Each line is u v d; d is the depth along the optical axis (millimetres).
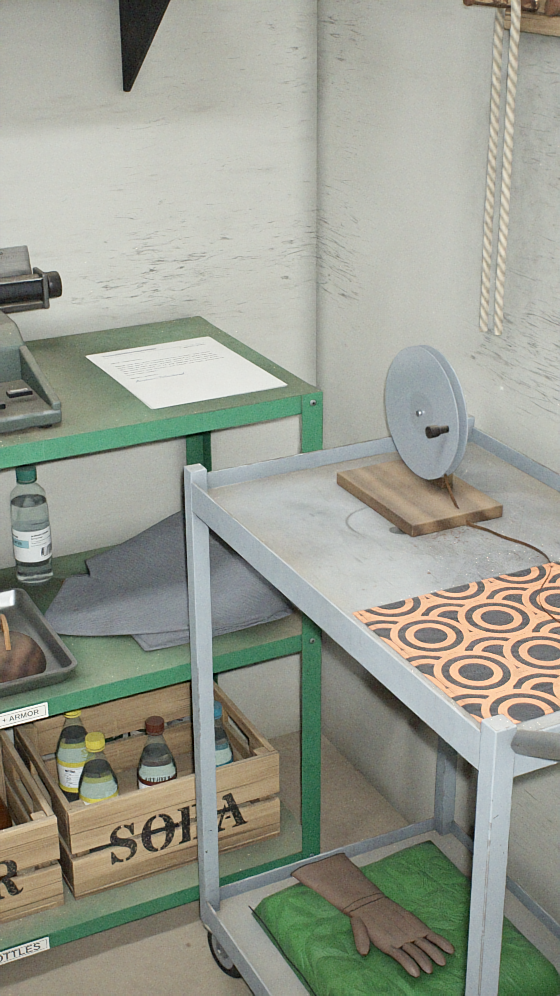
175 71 2293
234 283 2479
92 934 2357
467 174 2061
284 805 2514
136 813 2275
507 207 1881
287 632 2232
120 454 2499
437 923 2109
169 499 2578
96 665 2144
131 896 2292
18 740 2448
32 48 2177
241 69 2343
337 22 2313
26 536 2343
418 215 2202
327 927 2103
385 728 2639
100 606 2294
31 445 1902
